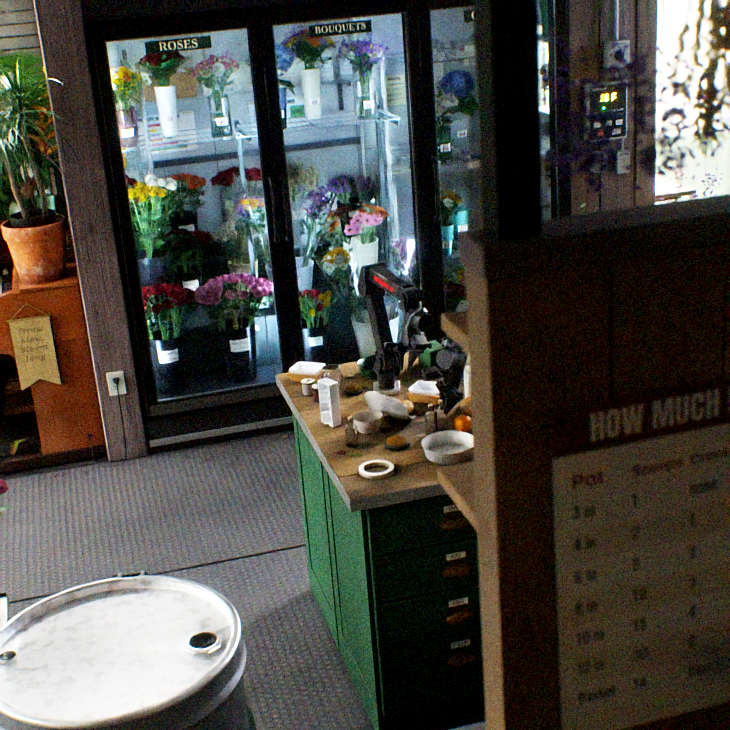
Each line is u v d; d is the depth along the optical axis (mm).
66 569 4981
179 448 6081
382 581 3569
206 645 2870
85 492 5665
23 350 5734
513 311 1409
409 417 3889
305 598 4634
